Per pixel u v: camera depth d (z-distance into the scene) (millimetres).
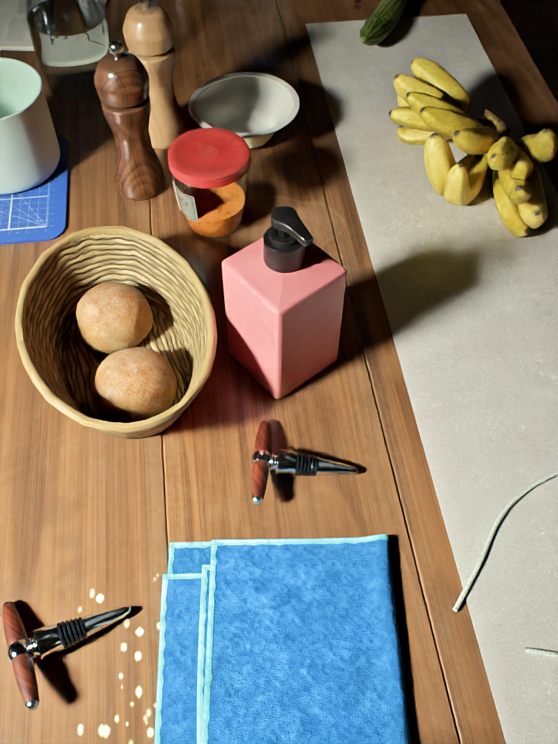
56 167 898
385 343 757
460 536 637
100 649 581
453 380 730
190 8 1110
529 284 803
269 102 930
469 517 647
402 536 638
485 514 649
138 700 560
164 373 683
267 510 650
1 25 1066
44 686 565
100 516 645
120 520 643
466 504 654
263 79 931
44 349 701
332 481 667
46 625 591
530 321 774
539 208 814
